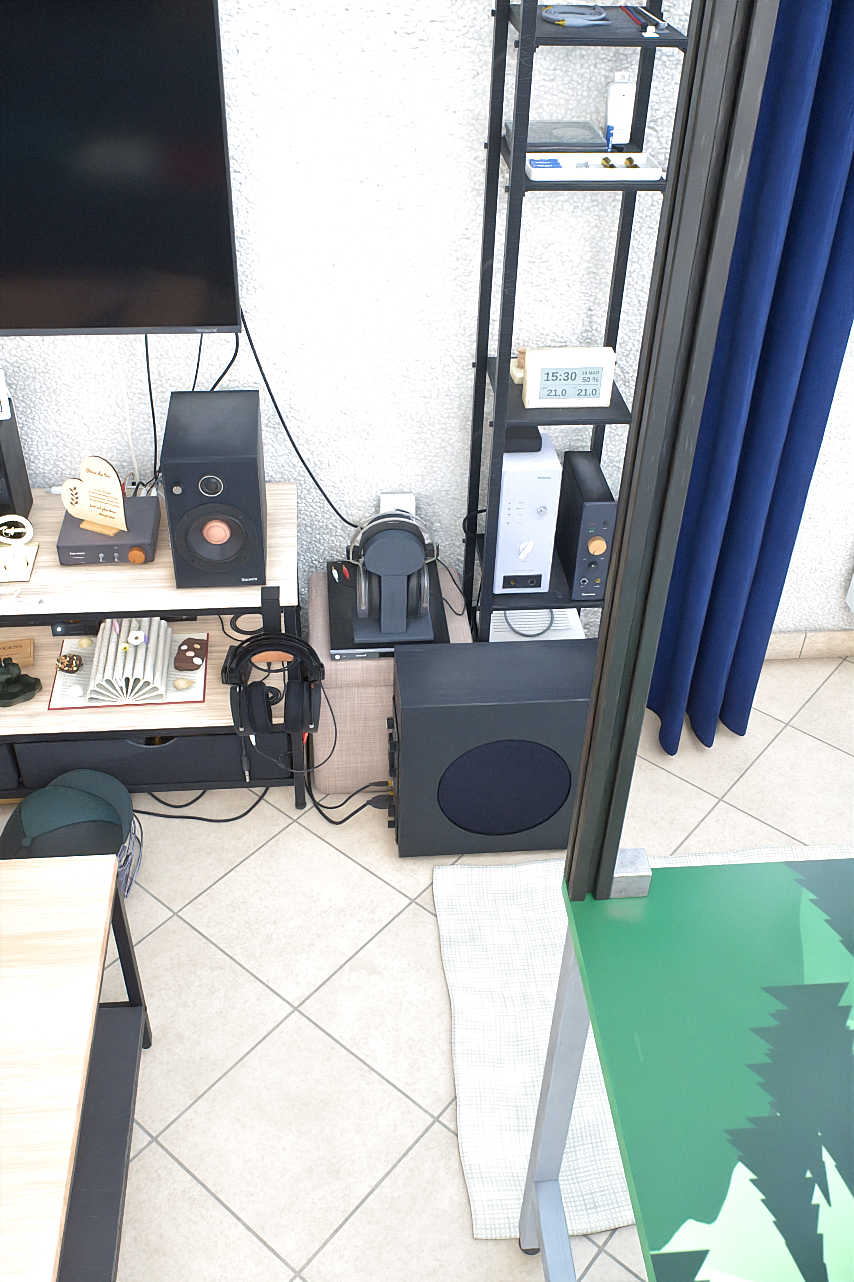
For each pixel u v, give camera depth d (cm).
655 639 95.8
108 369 215.3
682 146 73.7
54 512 218.8
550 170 168.9
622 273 203.1
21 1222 121.7
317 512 238.6
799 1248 89.6
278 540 213.2
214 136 180.5
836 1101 99.6
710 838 228.3
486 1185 171.3
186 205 186.6
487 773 208.6
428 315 214.5
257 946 205.1
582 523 207.5
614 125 185.2
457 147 196.4
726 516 206.6
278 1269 161.7
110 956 202.5
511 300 179.8
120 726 214.0
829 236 176.6
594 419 194.1
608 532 209.2
